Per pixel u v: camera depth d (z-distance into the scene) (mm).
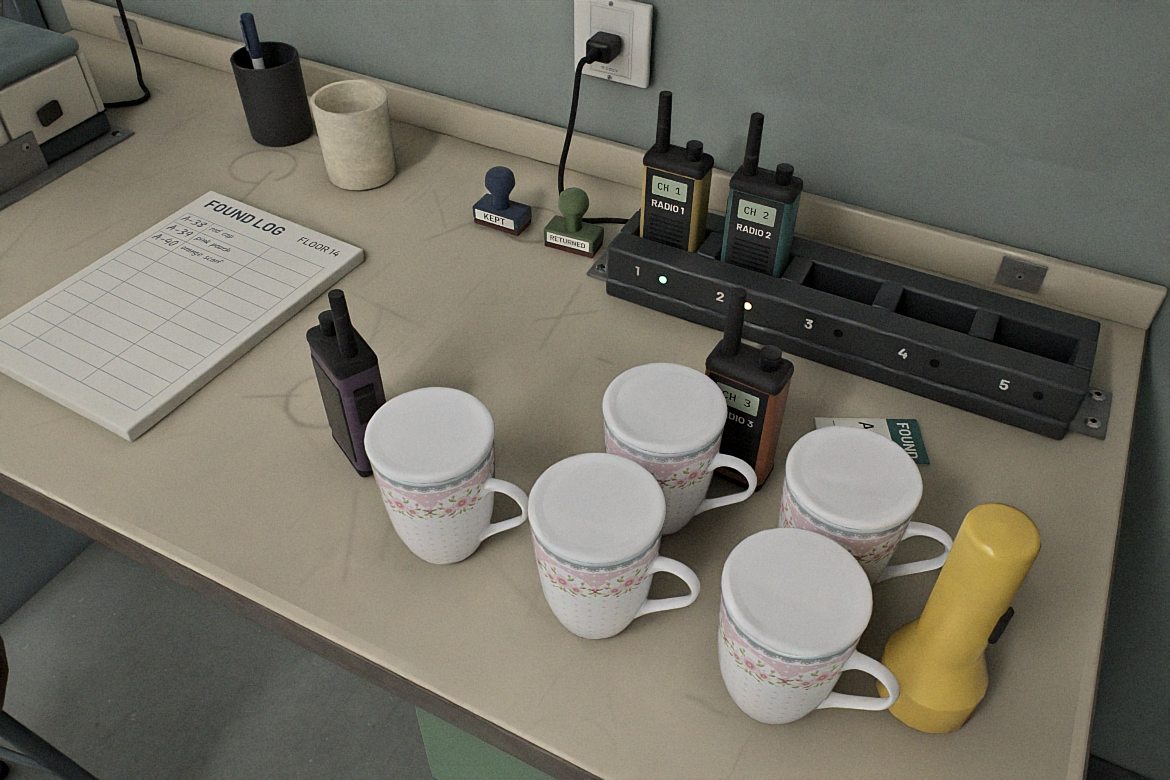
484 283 926
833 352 828
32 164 1043
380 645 639
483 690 616
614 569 564
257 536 704
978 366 768
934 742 594
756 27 889
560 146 1063
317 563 687
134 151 1099
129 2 1268
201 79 1230
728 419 698
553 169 1079
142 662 1467
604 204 1028
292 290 893
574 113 932
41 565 1545
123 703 1418
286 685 1441
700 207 845
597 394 815
